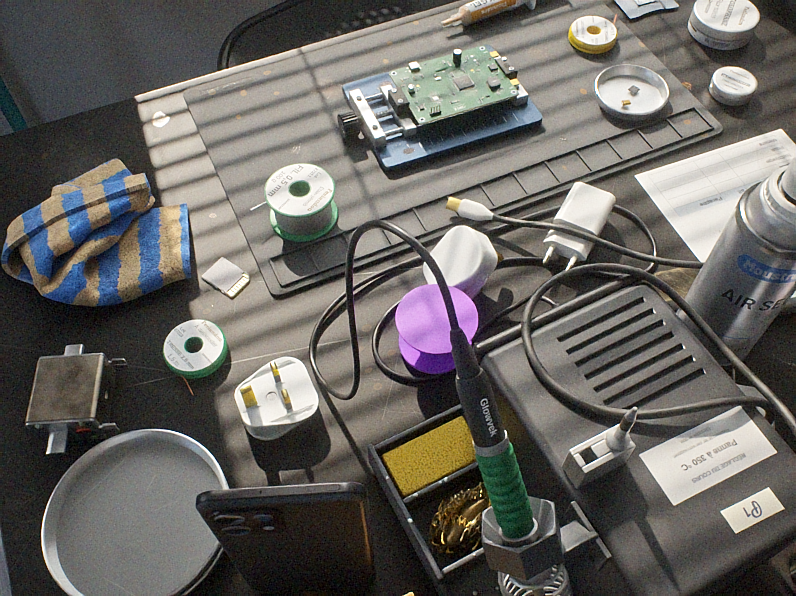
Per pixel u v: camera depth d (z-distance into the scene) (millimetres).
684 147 667
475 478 495
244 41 1110
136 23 1256
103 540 470
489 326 571
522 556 354
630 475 400
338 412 533
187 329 557
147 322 574
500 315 569
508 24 756
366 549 402
